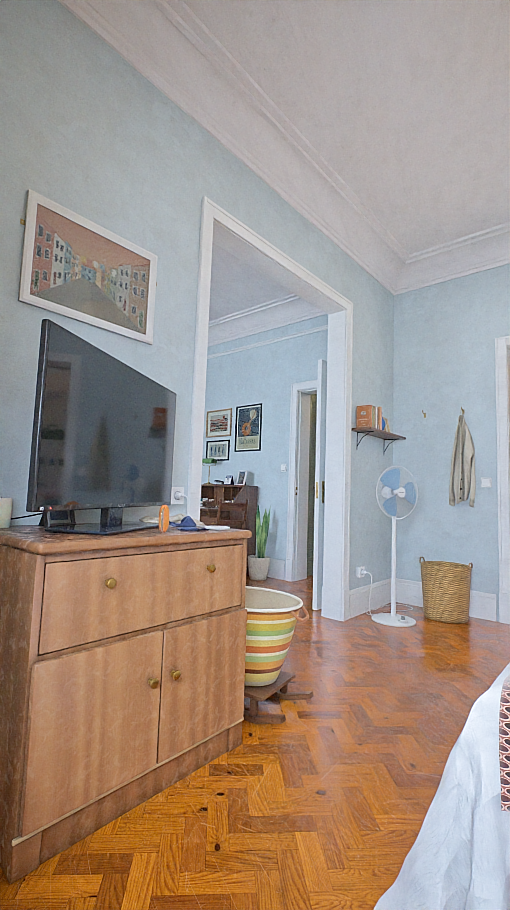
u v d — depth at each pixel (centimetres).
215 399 585.8
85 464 136.2
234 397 562.9
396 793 141.0
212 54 218.8
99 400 143.2
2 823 110.0
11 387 161.2
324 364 381.5
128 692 127.7
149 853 114.3
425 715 192.4
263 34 211.4
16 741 109.2
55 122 177.4
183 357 224.3
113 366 151.3
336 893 104.8
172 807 131.2
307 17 203.2
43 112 173.8
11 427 160.7
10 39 165.3
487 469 362.6
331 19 203.7
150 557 137.5
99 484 143.9
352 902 102.6
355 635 299.6
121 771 125.1
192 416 225.9
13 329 162.5
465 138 268.0
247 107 247.5
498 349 364.2
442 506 383.1
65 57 181.6
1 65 162.5
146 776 133.8
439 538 382.2
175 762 142.3
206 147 242.1
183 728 142.5
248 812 130.3
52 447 121.1
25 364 165.3
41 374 117.6
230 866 111.3
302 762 155.5
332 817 129.4
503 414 357.2
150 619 136.7
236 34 211.9
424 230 361.3
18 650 113.3
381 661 253.9
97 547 121.6
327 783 144.6
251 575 478.0
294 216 305.1
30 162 169.3
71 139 182.4
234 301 508.7
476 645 287.9
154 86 216.2
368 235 363.9
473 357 377.9
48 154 174.8
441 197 321.1
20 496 162.3
